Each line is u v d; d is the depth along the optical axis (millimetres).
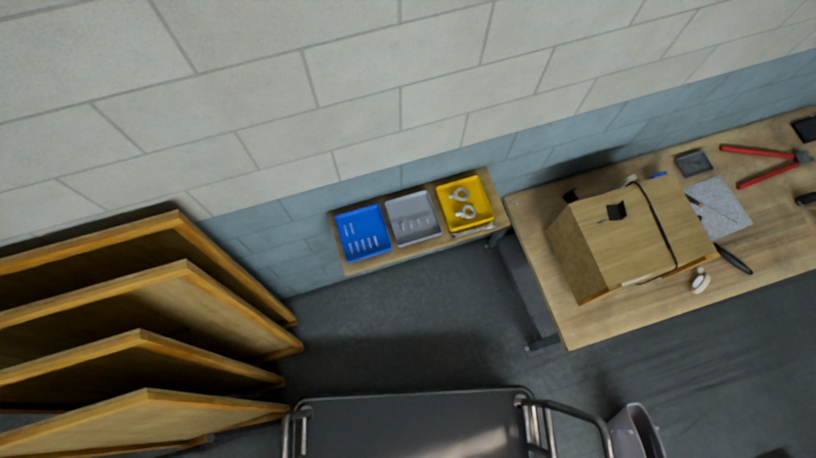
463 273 2584
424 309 2516
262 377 2042
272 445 2288
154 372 1480
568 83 1332
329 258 2134
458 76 1136
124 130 953
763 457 2264
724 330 2474
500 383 2385
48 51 736
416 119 1259
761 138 2168
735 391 2369
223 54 850
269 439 2298
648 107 1664
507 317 2500
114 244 1258
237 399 1616
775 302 2524
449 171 1645
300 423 1997
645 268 1596
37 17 680
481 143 1517
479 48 1061
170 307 1408
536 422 2051
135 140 991
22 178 992
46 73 772
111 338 1101
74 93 827
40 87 794
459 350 2442
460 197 1634
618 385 2380
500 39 1055
